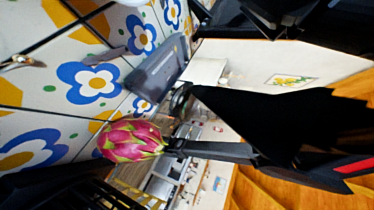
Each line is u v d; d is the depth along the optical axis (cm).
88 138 16.7
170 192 231.0
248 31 24.6
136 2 8.8
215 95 7.4
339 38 9.4
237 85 180.6
